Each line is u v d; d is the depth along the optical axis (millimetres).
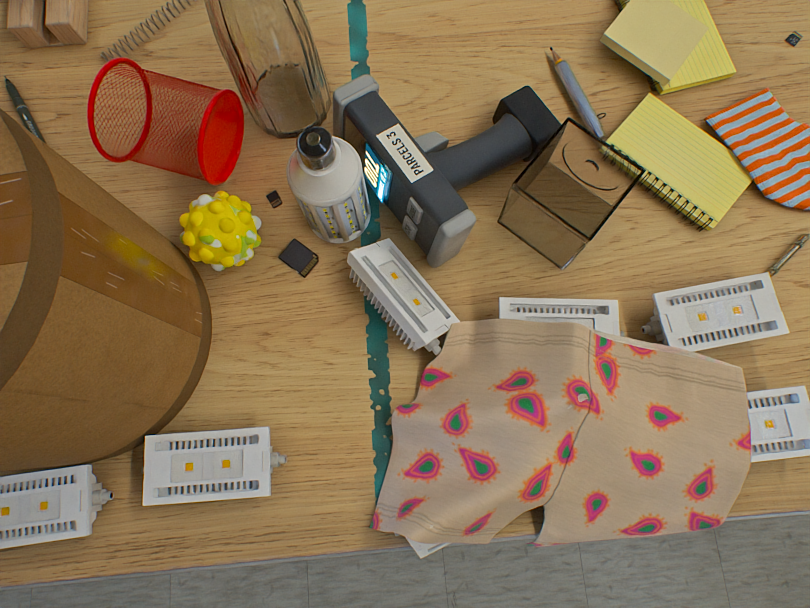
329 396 485
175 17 573
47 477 453
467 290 505
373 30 567
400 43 563
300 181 422
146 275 382
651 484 443
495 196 525
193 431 480
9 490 455
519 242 514
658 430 441
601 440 427
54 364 300
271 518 463
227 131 505
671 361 458
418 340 447
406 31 566
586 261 510
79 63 562
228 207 466
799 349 489
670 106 543
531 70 554
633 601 1229
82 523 436
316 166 403
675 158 521
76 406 340
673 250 511
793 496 462
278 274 510
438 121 543
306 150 391
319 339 496
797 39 557
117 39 568
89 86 556
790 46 556
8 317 258
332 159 407
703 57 545
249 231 473
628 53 527
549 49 559
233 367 492
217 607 1237
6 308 258
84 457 425
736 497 449
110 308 335
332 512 464
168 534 462
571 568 1245
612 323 466
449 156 482
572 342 438
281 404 484
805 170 518
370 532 460
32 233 267
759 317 466
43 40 557
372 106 462
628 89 548
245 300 505
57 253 285
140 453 476
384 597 1237
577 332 442
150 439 450
